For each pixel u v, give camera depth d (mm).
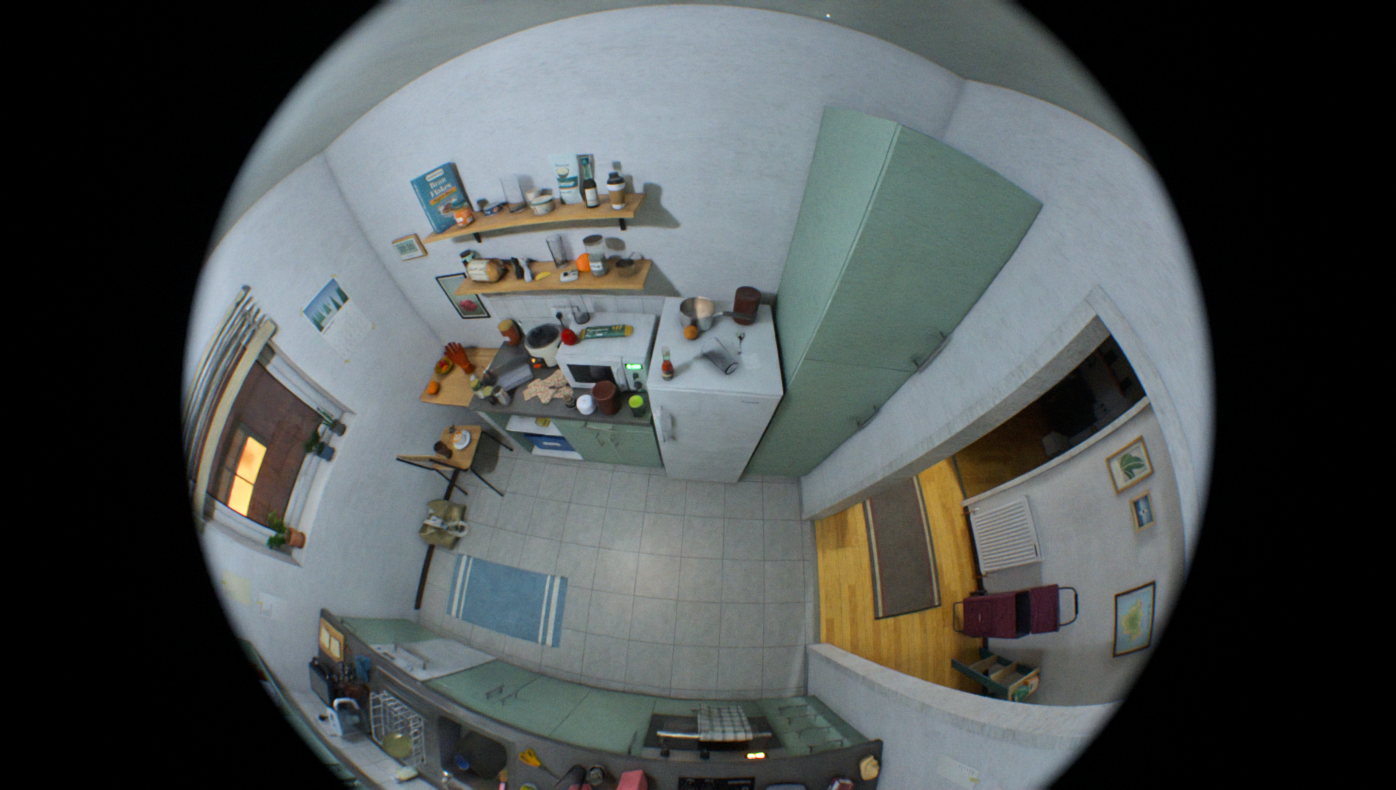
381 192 770
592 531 1909
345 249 836
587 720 886
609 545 1864
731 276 1327
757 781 570
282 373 642
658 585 1739
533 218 868
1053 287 387
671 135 800
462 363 1636
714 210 1051
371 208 819
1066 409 2389
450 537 1671
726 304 1380
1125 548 483
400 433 1460
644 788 515
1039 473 1301
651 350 1407
